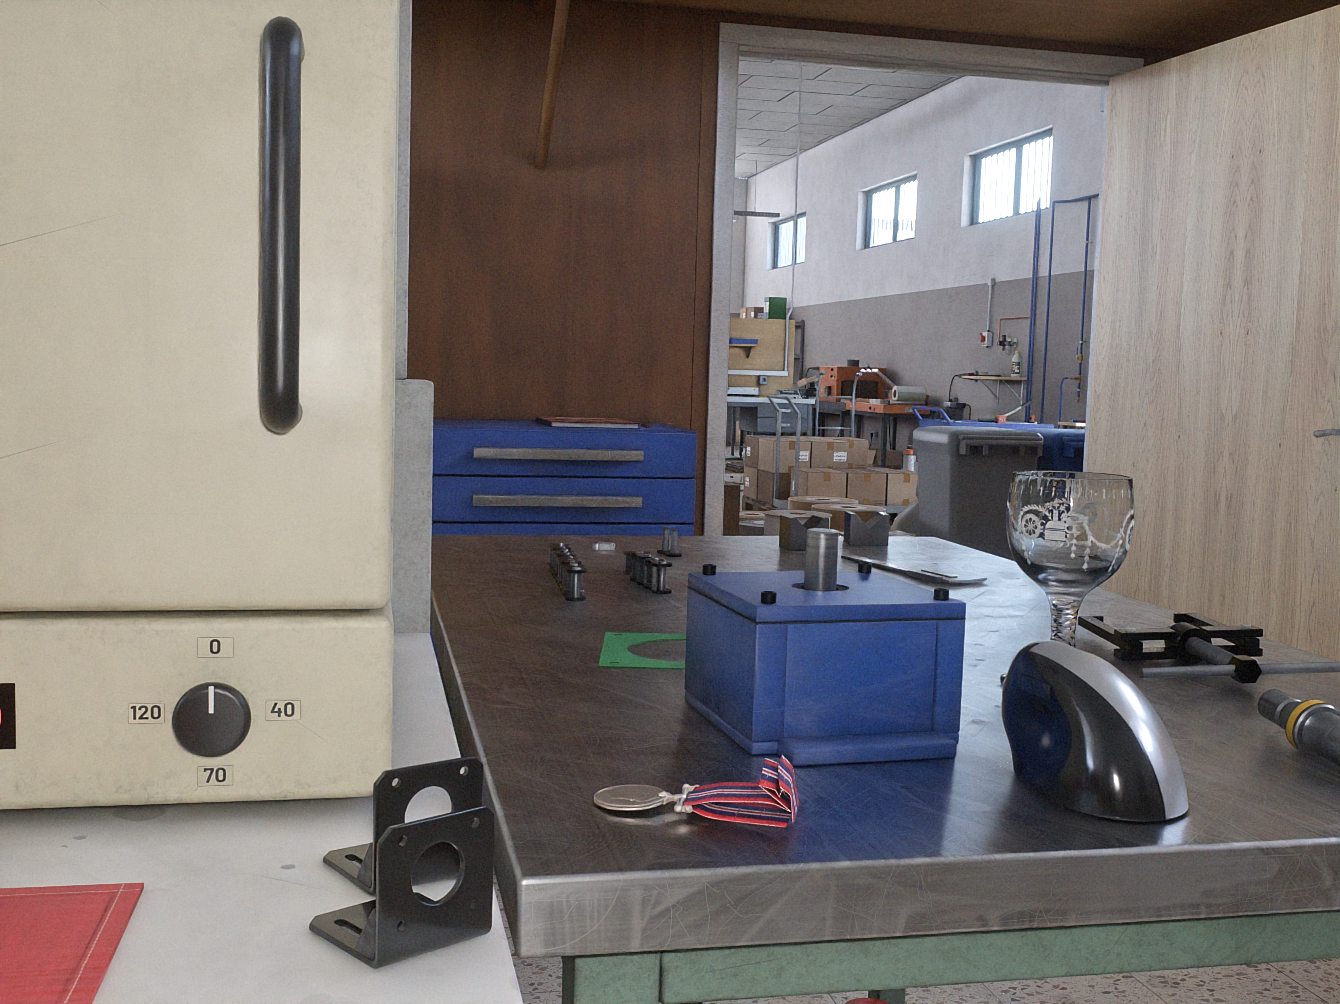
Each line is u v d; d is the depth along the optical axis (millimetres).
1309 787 756
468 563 1509
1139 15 3668
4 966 480
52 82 601
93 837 620
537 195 3690
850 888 619
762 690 782
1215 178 3562
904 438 15127
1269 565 3374
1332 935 713
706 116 3765
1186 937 695
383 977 488
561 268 3722
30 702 623
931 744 787
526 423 3535
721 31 3738
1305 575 3261
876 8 3678
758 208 20798
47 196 605
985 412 13173
